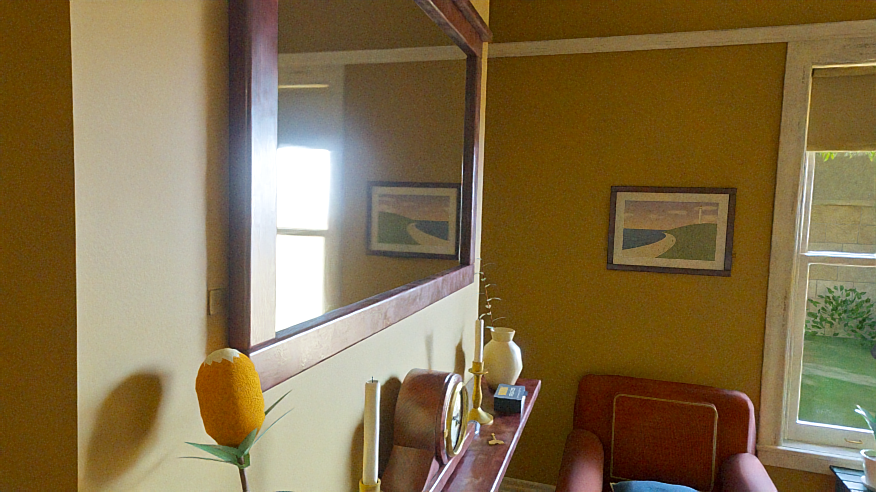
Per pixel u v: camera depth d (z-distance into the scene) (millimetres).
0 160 500
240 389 579
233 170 654
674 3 2747
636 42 2790
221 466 678
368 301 1020
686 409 2566
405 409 1128
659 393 2625
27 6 480
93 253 498
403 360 1256
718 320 2775
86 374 498
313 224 827
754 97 2673
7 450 518
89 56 485
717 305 2772
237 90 646
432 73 1308
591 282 2938
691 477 2569
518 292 3053
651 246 2831
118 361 529
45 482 507
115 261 519
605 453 2746
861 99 2593
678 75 2760
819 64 2595
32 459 510
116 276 521
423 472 1082
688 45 2732
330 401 934
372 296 1045
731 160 2716
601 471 2488
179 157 587
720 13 2693
